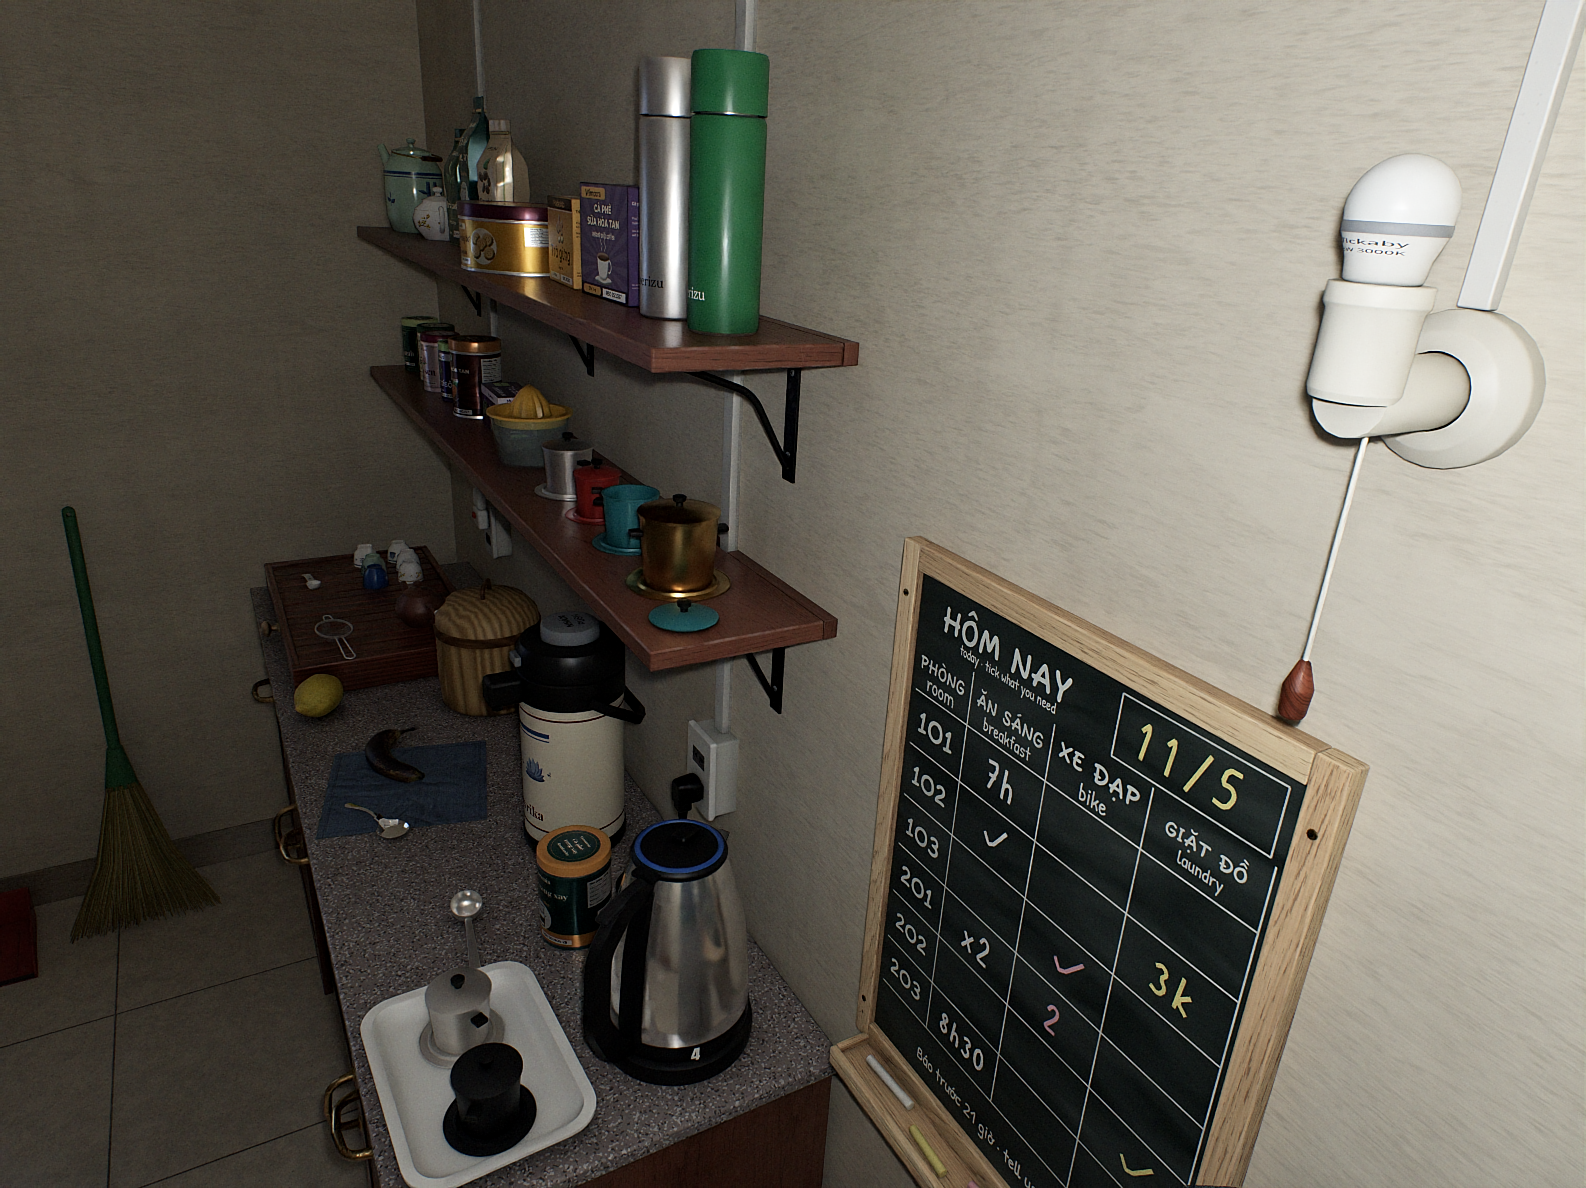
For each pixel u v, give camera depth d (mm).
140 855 2500
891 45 883
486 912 1400
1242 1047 682
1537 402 493
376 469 2630
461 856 1510
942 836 963
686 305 1053
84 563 2348
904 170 891
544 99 1668
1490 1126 567
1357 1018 628
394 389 2044
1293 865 628
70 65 2065
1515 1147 557
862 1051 1117
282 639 2083
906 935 1043
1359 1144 640
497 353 1842
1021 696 837
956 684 911
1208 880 697
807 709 1184
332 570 2359
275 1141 2010
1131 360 706
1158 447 697
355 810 1599
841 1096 1248
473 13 1895
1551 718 512
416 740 1803
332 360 2490
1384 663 581
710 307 961
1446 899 570
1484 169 503
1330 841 605
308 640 2014
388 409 2594
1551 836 519
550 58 1617
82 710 2486
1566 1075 530
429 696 1953
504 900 1425
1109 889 781
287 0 2203
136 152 2165
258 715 2699
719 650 1030
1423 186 431
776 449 1118
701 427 1326
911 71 865
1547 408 494
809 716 1182
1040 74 742
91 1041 2208
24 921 2528
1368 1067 626
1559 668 505
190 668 2574
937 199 859
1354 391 465
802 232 1049
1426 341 515
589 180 1546
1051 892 839
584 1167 1053
